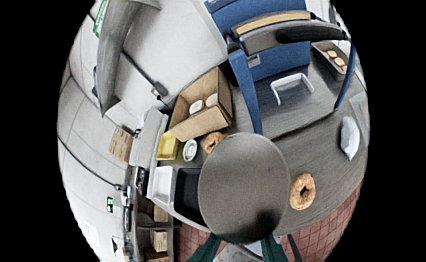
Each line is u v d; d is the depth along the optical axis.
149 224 1.059
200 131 0.410
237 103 0.417
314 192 0.103
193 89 0.538
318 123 0.168
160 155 0.604
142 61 0.436
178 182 0.372
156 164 0.587
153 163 0.566
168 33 0.343
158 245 0.708
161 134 0.690
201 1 0.231
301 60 0.223
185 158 0.429
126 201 0.670
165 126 0.743
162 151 0.624
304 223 0.091
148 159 0.561
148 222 1.065
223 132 0.396
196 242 0.895
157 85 0.570
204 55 0.465
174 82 0.603
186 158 0.431
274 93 0.277
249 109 0.167
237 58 0.099
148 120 0.627
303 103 0.209
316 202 0.094
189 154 0.444
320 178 0.114
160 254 0.651
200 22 0.319
